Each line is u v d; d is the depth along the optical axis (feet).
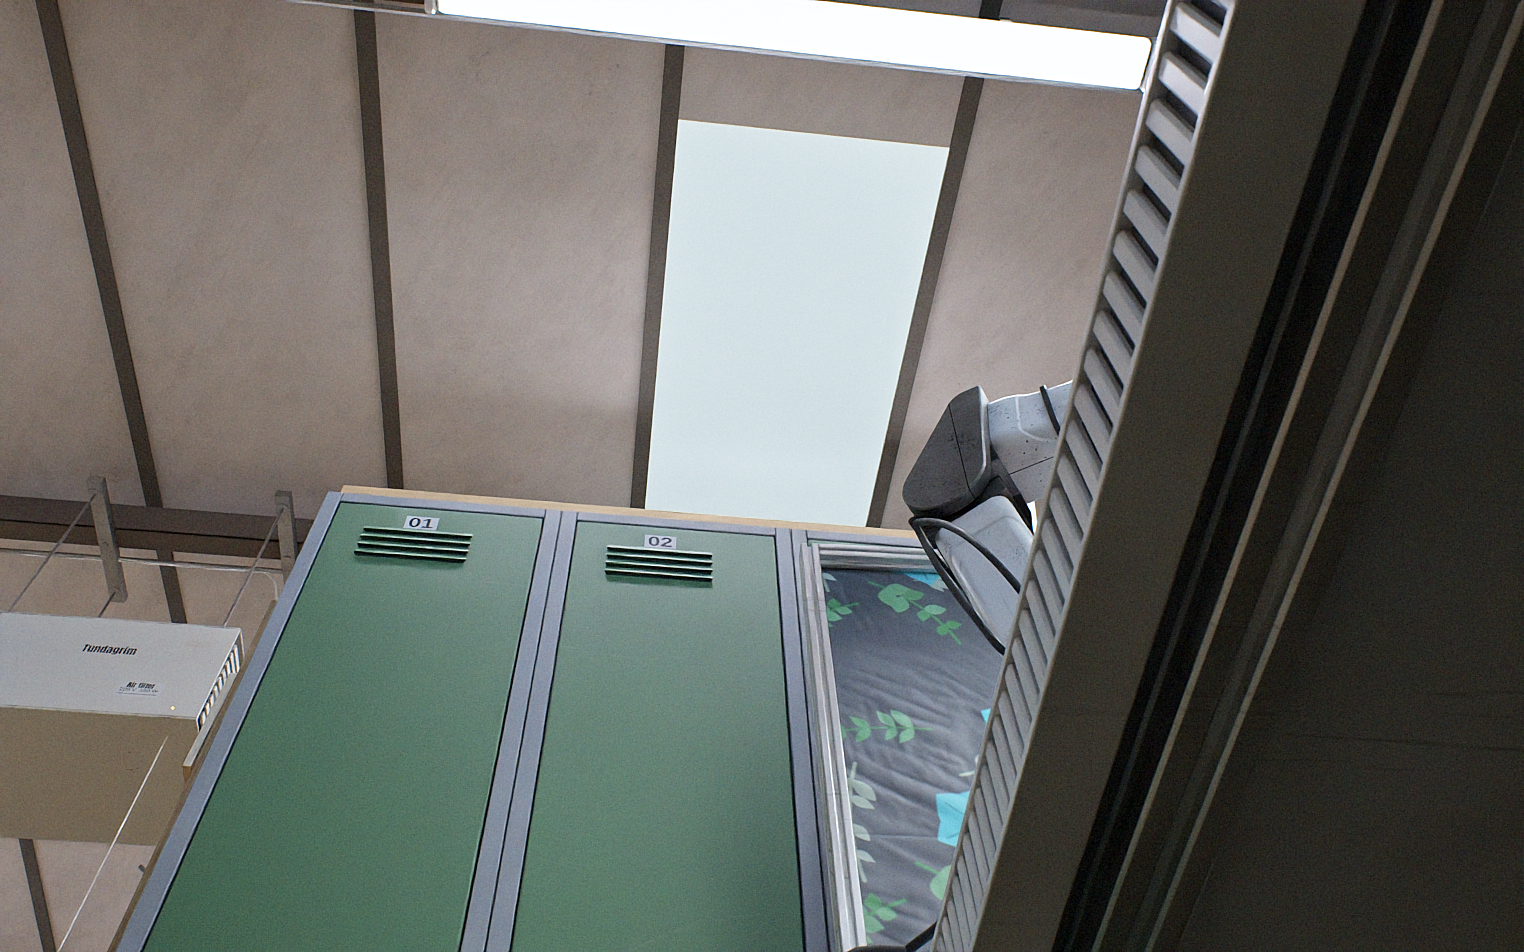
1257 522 1.163
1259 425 1.182
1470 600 1.353
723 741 4.320
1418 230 1.030
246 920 3.526
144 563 11.744
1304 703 1.430
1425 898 1.620
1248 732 1.309
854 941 3.210
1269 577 1.228
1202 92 0.999
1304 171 1.011
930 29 8.694
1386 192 0.992
